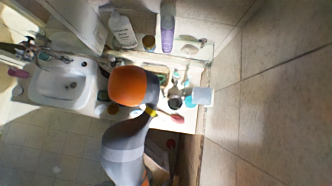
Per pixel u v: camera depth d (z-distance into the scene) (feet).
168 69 3.037
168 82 2.962
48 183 5.091
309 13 0.740
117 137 1.092
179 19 1.615
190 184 2.665
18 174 5.127
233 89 1.548
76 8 1.371
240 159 1.186
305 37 0.746
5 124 5.536
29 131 5.501
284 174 0.744
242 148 1.187
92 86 3.119
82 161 5.305
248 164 1.067
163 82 3.186
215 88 2.168
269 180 0.837
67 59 3.023
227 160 1.411
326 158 0.561
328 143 0.563
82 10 1.463
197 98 3.144
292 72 0.801
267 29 1.092
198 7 1.383
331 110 0.572
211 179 1.723
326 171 0.553
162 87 3.182
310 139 0.640
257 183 0.934
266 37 1.092
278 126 0.843
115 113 3.010
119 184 1.101
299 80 0.748
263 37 1.131
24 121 5.586
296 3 0.837
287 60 0.852
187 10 1.450
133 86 1.071
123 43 1.764
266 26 1.110
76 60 3.208
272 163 0.839
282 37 0.919
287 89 0.820
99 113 2.938
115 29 1.458
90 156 5.356
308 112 0.671
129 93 1.063
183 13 1.505
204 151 2.186
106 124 5.652
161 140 5.566
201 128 2.583
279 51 0.930
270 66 1.000
